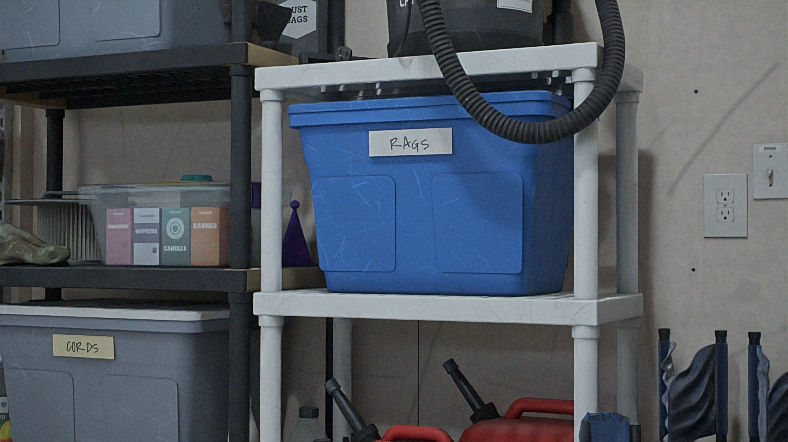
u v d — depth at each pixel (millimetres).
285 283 2391
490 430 2218
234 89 2273
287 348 2776
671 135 2388
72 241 2727
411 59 2100
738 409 2317
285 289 2395
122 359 2404
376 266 2166
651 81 2409
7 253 2542
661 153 2396
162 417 2372
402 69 2107
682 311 2370
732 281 2328
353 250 2183
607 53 1963
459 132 2067
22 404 2545
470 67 2049
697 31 2370
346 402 2240
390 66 2118
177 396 2351
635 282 2237
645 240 2406
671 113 2389
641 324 2406
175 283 2316
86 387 2460
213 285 2276
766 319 2298
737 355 2320
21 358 2536
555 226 2189
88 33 2506
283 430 2775
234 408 2255
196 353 2355
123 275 2373
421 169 2110
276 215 2235
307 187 2762
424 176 2108
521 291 2063
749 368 2153
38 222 2760
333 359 2515
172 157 2936
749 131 2320
